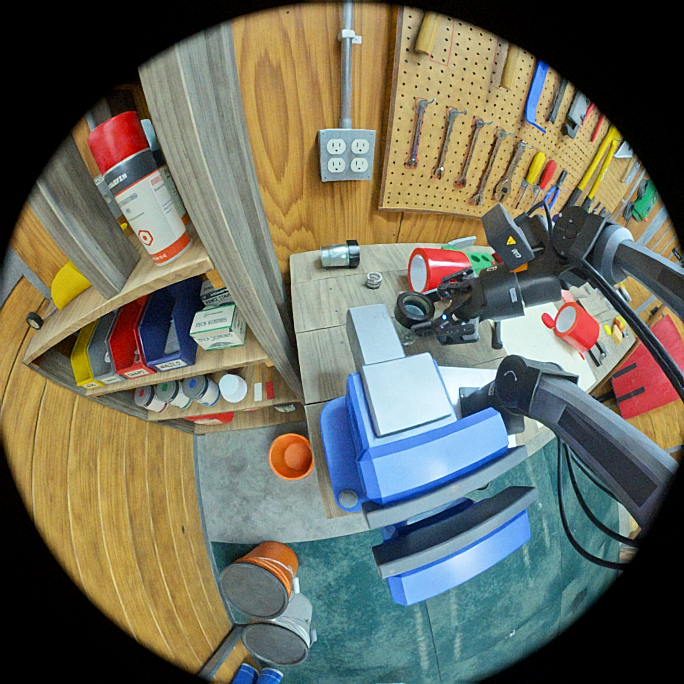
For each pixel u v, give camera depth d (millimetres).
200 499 885
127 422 572
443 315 267
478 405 262
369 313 212
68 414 286
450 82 144
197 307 454
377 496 86
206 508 874
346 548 823
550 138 185
